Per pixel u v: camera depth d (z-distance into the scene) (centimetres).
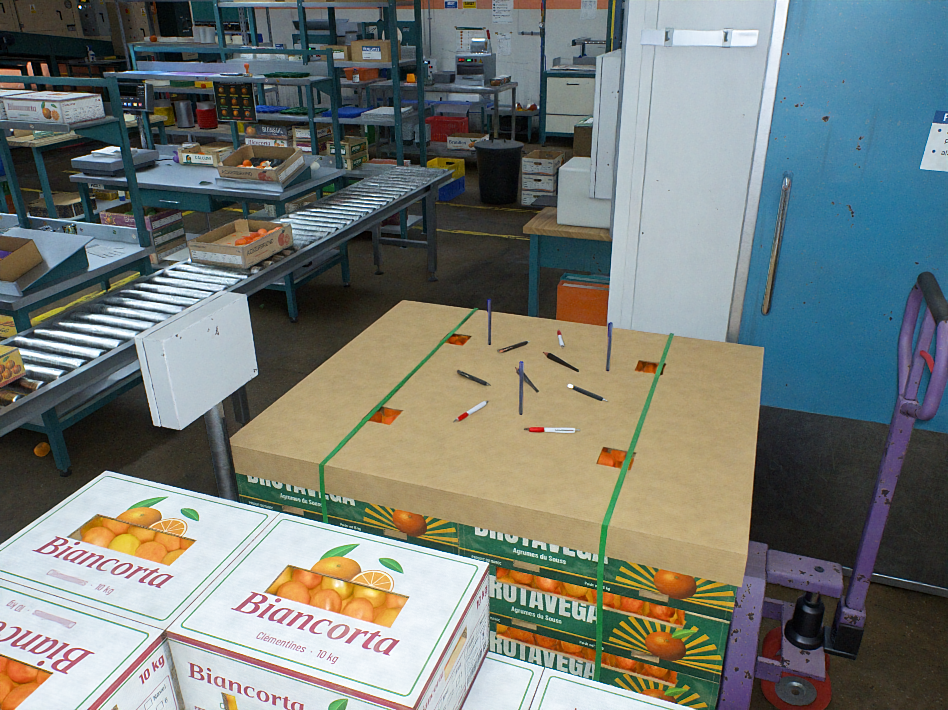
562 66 983.0
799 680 208.3
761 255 227.0
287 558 127.2
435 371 220.3
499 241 618.4
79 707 100.9
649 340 238.6
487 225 660.8
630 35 223.6
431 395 207.3
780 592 256.7
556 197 348.8
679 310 252.9
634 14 221.0
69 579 123.0
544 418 195.7
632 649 168.6
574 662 176.4
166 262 497.6
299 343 441.8
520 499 164.6
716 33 214.4
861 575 195.2
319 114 600.9
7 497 308.6
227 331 165.2
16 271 292.6
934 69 193.6
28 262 296.9
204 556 127.8
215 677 113.6
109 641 111.2
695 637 161.1
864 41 196.3
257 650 109.4
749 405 201.0
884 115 201.5
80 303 501.6
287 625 113.7
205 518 137.0
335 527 134.4
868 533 189.8
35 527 135.1
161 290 325.4
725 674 196.2
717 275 243.8
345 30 1048.3
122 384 345.5
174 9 1161.8
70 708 100.8
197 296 319.5
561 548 164.1
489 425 192.7
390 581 122.0
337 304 496.4
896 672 226.4
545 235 336.0
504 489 168.0
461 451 182.0
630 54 225.7
